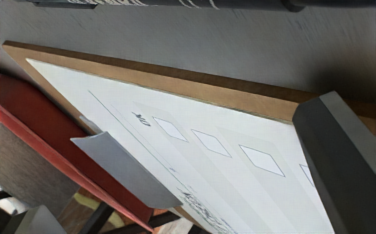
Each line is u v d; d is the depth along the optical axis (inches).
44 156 20.03
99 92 7.76
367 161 2.14
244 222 9.55
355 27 2.82
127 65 5.92
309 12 2.99
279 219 7.49
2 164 19.64
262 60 3.90
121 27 5.21
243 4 2.69
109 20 5.25
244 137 5.26
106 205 98.83
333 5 2.29
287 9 2.50
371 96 3.33
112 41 5.78
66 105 11.19
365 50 2.95
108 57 6.38
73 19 5.98
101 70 6.68
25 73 11.92
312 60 3.43
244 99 4.46
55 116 12.82
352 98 3.52
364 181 2.01
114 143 10.57
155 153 9.16
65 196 22.03
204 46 4.35
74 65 7.41
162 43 4.89
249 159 5.82
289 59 3.62
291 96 3.94
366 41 2.87
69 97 9.87
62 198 21.94
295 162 4.93
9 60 11.81
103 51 6.34
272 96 4.07
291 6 2.50
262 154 5.36
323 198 2.78
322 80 3.58
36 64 9.12
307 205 5.94
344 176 2.11
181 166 8.68
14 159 19.98
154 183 11.74
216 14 3.73
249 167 6.10
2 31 9.36
